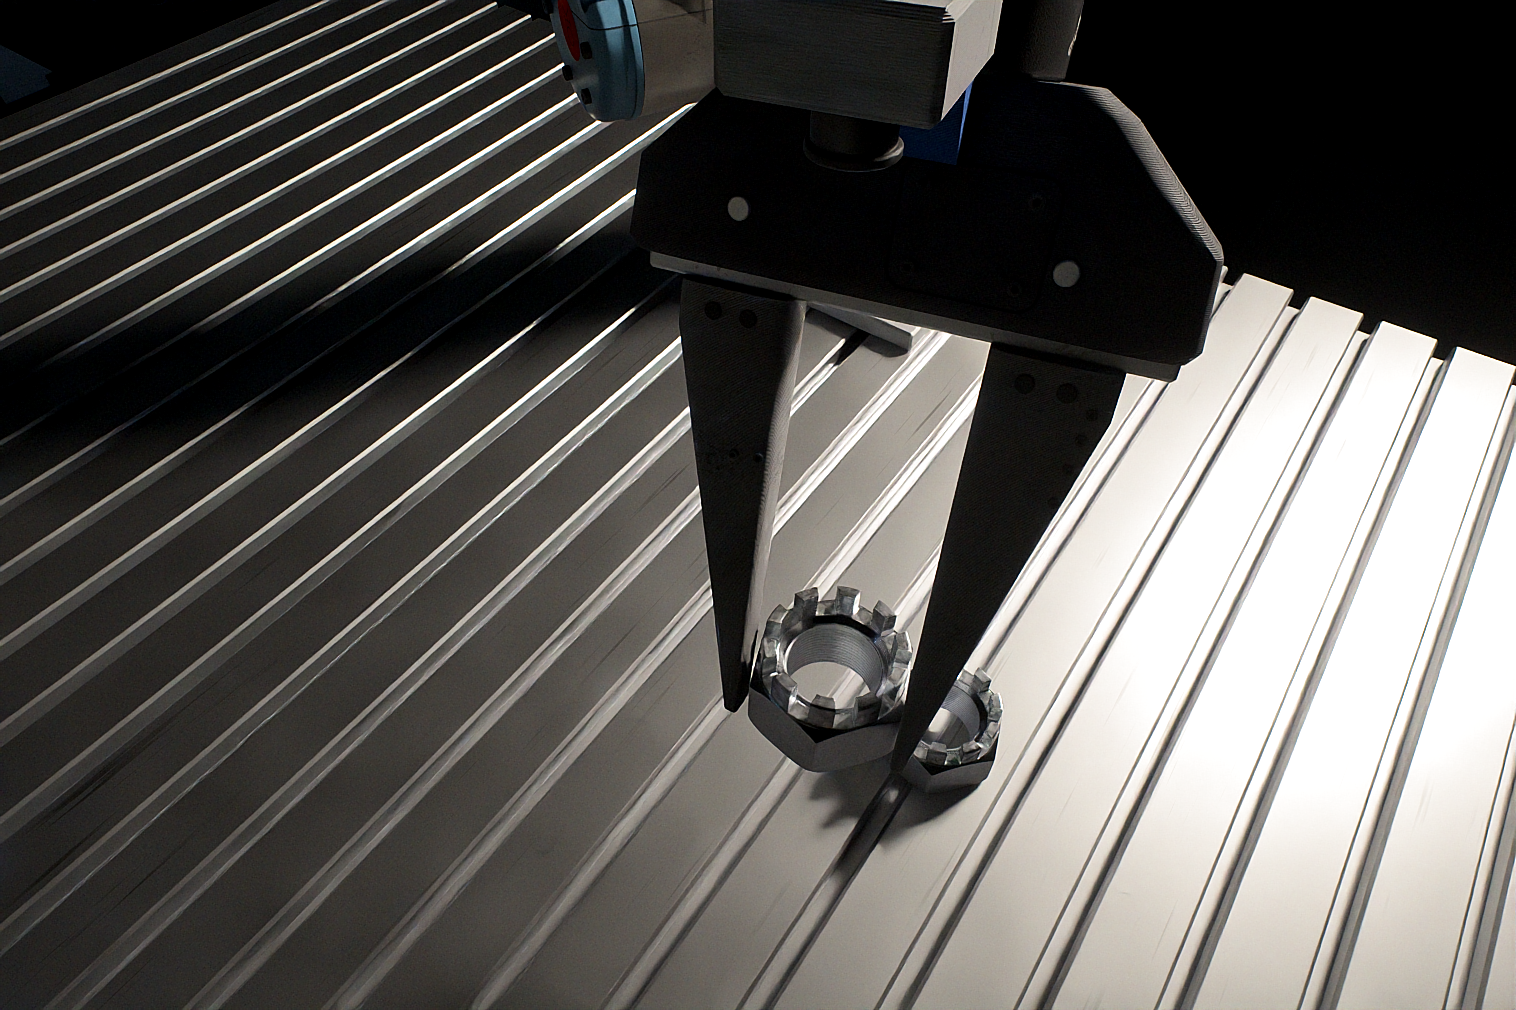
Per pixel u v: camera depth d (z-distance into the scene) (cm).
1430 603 45.3
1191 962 36.8
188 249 62.7
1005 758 40.6
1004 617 46.3
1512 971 35.5
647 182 22.9
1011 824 38.9
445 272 61.4
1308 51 254.3
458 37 80.7
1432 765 40.4
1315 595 45.6
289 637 44.5
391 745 41.1
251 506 49.3
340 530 48.3
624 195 66.5
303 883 37.6
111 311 58.9
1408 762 40.5
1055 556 48.6
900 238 21.1
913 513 48.8
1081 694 42.6
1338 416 52.9
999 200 20.0
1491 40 255.6
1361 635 44.3
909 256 21.1
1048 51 19.0
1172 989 36.2
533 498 49.6
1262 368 57.1
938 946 37.1
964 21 13.5
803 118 20.9
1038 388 21.8
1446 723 41.6
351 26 81.9
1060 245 19.9
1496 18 262.9
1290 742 41.3
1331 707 42.0
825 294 23.3
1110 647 44.0
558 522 48.6
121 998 35.2
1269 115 235.2
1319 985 36.3
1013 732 41.3
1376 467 50.6
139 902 37.2
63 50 167.9
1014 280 20.5
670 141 22.3
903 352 56.4
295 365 55.9
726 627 28.0
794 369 25.1
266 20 82.5
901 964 35.6
